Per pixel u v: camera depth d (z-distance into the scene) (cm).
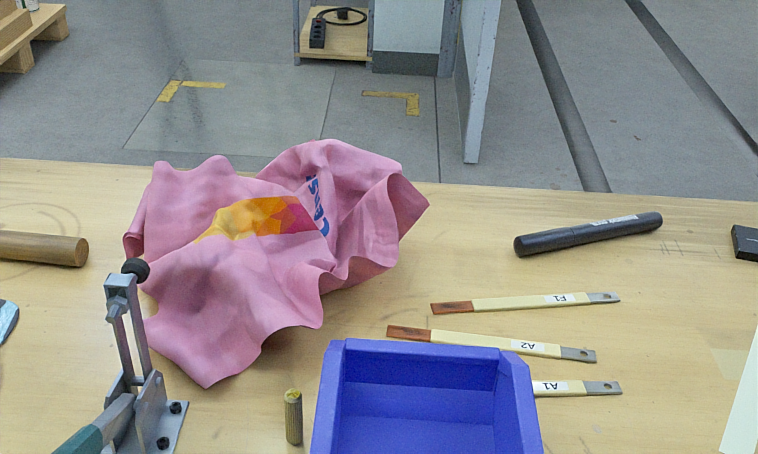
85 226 58.3
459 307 51.2
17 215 59.2
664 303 52.7
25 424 42.0
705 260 57.2
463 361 40.6
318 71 298.0
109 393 38.8
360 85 287.9
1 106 262.5
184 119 258.8
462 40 266.6
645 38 342.8
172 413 42.6
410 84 290.3
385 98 278.7
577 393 44.9
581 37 341.1
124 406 37.7
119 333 38.7
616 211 62.6
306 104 272.1
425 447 40.6
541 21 357.9
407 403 41.9
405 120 263.8
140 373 45.5
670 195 226.8
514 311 51.5
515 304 51.5
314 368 46.3
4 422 42.0
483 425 42.0
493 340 48.4
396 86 288.2
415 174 232.4
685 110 278.5
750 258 57.1
